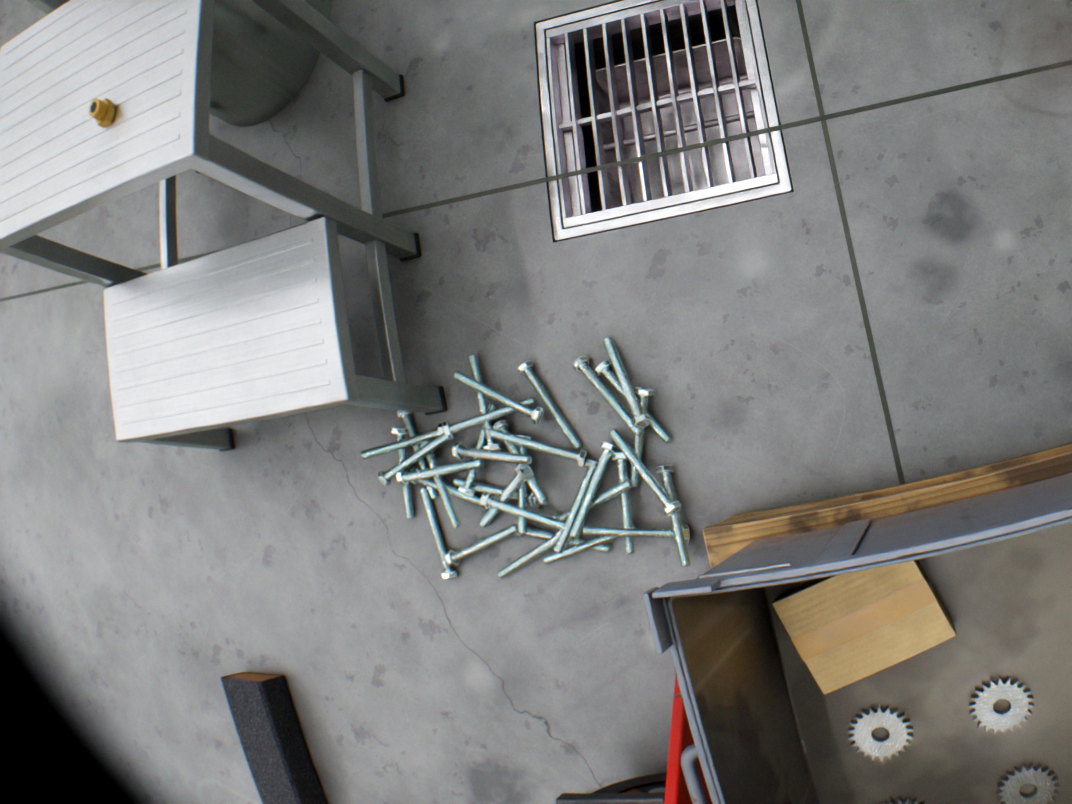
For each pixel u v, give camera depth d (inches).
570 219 41.18
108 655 32.65
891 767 26.41
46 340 40.23
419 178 42.34
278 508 36.52
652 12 44.74
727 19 44.29
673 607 19.39
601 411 37.90
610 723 32.64
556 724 32.61
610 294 39.75
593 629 34.34
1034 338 37.86
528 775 31.57
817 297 39.15
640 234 40.64
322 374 30.45
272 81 42.36
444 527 36.18
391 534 36.07
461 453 36.44
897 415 37.14
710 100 52.58
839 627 27.03
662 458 37.05
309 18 35.45
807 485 36.32
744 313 39.10
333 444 37.72
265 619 34.27
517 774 31.58
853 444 36.83
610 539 35.18
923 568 29.18
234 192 42.85
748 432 37.27
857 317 38.73
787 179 41.10
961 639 28.12
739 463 36.81
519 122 42.98
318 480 37.06
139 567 35.01
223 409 30.02
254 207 42.44
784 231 40.26
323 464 37.36
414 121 43.45
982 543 19.45
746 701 22.47
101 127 25.42
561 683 33.38
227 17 37.35
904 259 39.47
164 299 31.88
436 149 42.81
